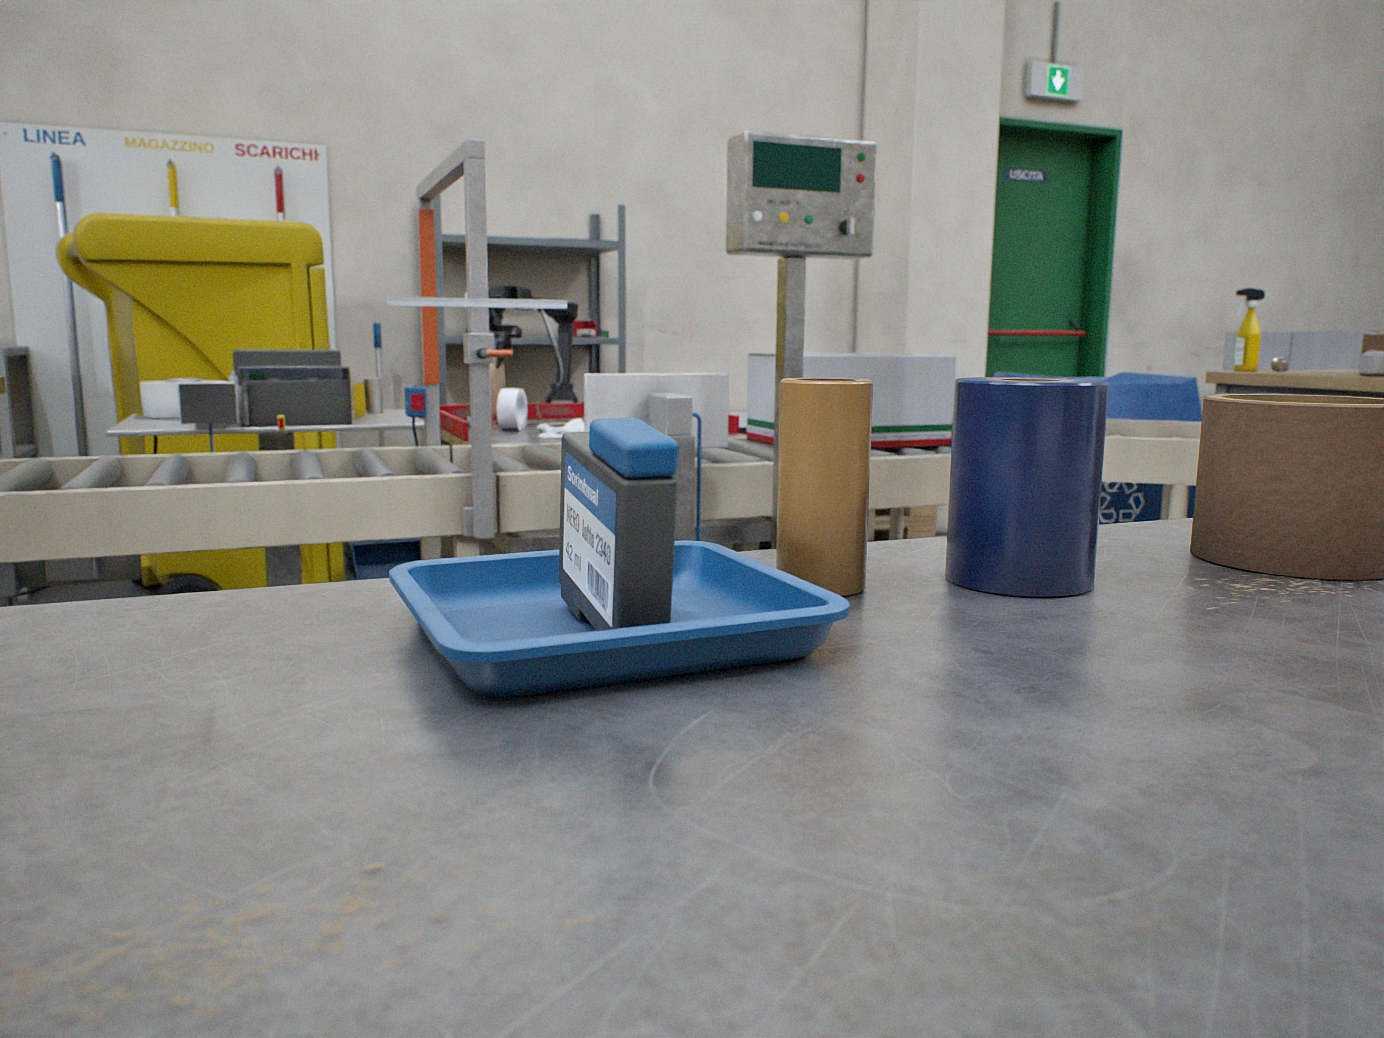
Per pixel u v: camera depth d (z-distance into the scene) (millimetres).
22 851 219
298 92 4234
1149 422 2721
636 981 177
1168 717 303
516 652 299
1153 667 349
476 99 4493
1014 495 435
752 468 2027
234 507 1692
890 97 4941
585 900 202
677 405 1821
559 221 4707
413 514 1800
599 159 4730
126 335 3458
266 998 171
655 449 323
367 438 4546
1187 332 6187
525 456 2310
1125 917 198
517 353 4731
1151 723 298
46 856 217
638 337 4931
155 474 1793
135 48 4002
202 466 2109
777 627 333
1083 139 5872
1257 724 298
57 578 1870
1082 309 6059
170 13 4026
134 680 327
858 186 1845
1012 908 200
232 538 1698
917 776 260
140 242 3080
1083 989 176
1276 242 6337
